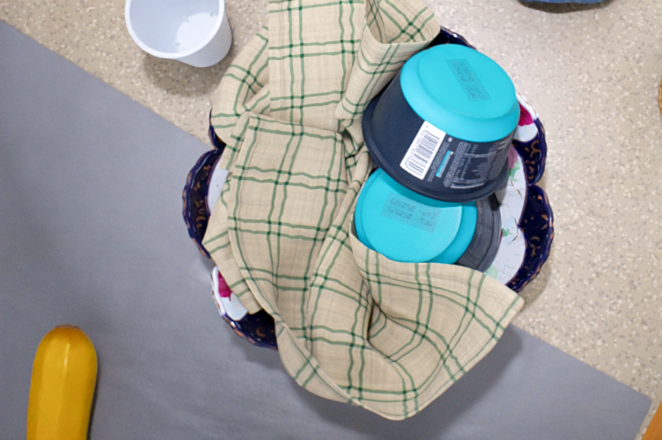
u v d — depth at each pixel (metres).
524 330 0.709
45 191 0.730
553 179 0.739
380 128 0.638
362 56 0.643
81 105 0.749
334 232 0.663
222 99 0.663
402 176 0.630
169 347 0.701
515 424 0.690
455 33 0.694
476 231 0.648
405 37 0.702
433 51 0.645
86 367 0.664
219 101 0.664
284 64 0.678
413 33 0.699
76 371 0.658
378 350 0.656
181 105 0.751
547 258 0.652
